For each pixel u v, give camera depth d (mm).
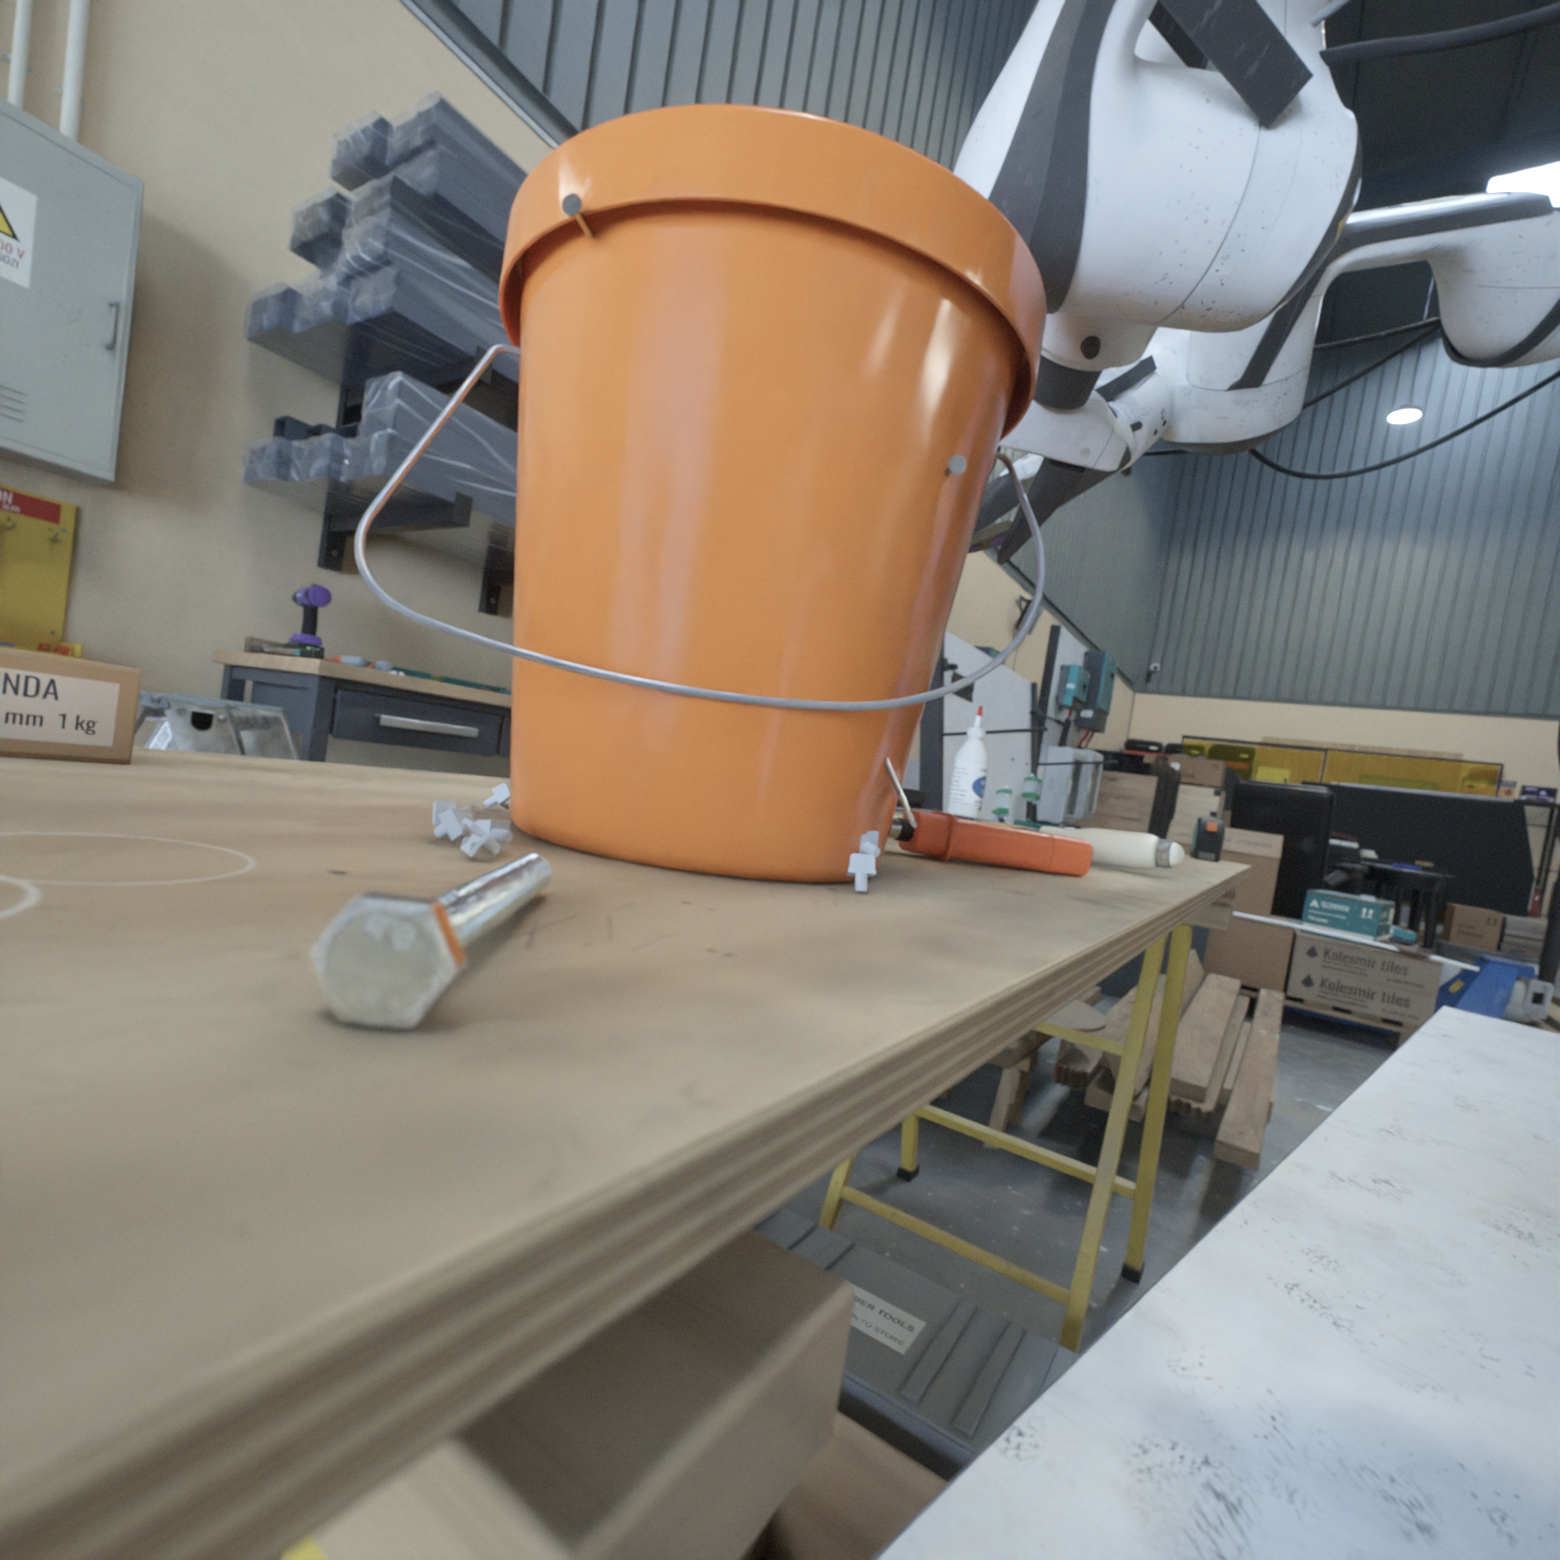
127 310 1921
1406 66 7931
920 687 365
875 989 186
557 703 332
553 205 304
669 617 307
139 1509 51
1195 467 13318
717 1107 110
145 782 348
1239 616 12828
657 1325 143
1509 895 6688
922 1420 766
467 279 2063
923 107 5085
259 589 2368
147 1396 53
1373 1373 256
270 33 2199
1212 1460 211
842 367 296
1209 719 12988
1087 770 4559
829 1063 134
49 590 1978
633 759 317
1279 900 4495
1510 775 10946
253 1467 57
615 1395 126
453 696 2240
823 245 286
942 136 5362
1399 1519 203
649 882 288
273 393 2321
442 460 2071
